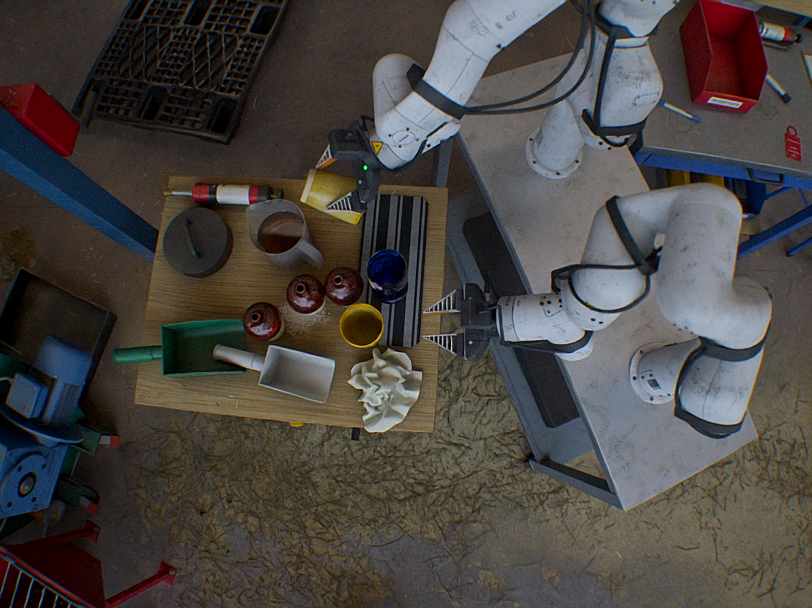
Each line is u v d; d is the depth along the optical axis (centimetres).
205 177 113.6
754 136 115.7
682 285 51.5
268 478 180.2
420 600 172.0
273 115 209.4
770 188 206.0
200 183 109.4
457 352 90.0
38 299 192.2
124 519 175.7
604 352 102.4
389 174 204.2
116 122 197.0
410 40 217.5
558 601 172.0
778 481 180.3
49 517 143.8
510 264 163.7
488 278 90.1
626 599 171.8
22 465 115.2
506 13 56.7
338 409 103.7
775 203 204.6
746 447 183.2
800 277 197.6
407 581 173.5
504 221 107.7
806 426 184.7
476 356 88.2
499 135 111.7
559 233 107.3
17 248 192.8
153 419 183.8
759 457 182.4
